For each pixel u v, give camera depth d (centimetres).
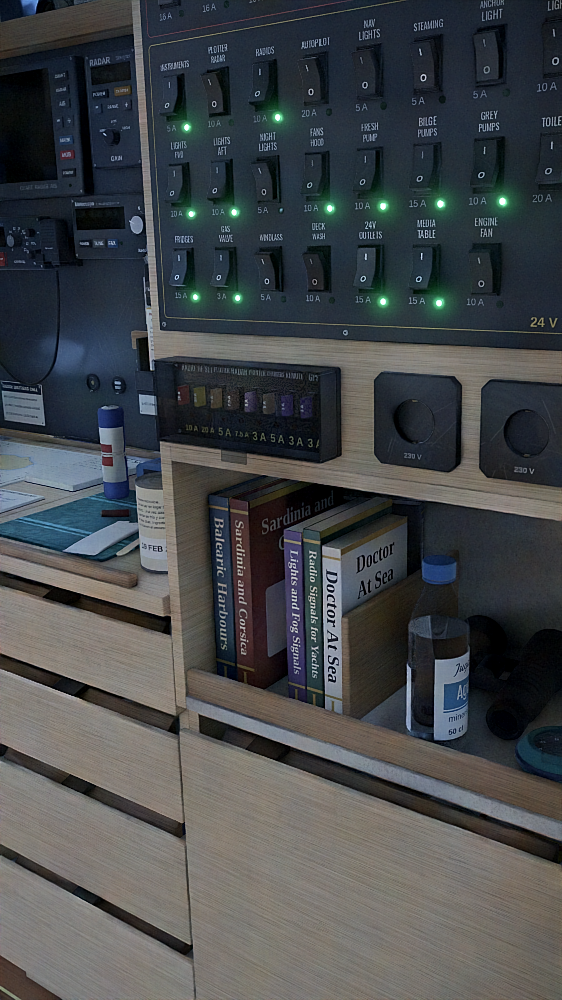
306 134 86.0
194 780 116.3
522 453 81.2
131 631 116.8
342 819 103.5
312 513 118.0
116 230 172.7
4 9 178.9
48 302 191.9
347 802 102.5
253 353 96.0
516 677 105.5
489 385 80.9
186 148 94.2
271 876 112.2
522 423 80.6
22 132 181.5
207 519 112.5
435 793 95.3
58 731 130.5
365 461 91.1
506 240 77.4
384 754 98.2
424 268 81.3
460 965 98.5
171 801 119.8
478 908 95.4
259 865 112.9
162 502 115.5
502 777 90.5
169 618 135.5
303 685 108.9
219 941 120.6
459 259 80.2
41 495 155.1
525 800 89.6
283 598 115.4
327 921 108.4
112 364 185.3
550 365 78.3
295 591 106.4
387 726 105.6
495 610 124.6
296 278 90.1
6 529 136.3
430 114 78.7
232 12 87.5
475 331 80.8
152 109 95.5
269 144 88.5
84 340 188.3
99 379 188.4
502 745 101.1
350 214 85.2
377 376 87.3
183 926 124.2
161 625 118.5
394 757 97.5
